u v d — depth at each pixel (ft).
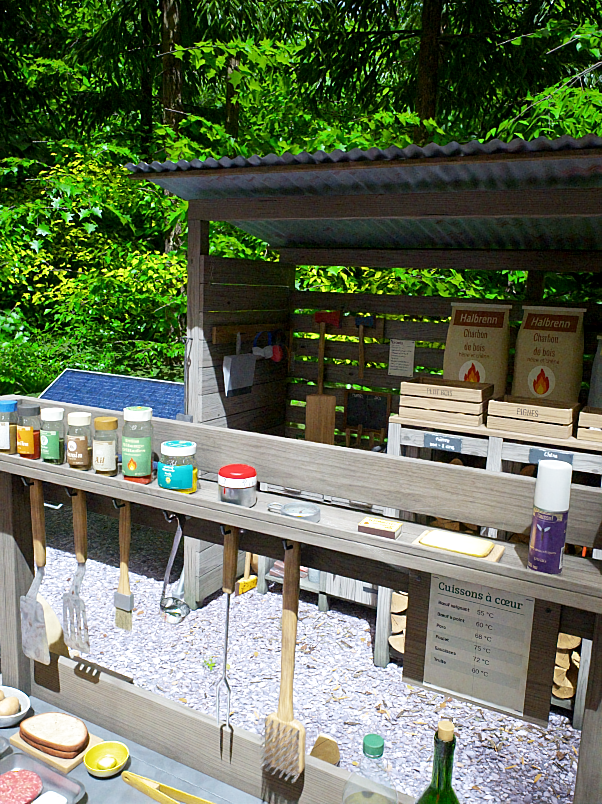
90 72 33.709
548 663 3.151
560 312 10.683
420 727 9.405
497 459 9.459
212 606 12.600
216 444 3.934
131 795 4.112
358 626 12.137
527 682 3.211
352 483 3.547
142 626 11.756
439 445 9.826
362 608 12.759
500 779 8.399
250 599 12.989
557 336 10.527
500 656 3.255
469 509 3.265
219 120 61.302
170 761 4.417
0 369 26.479
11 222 38.141
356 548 3.165
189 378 11.748
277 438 3.757
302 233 13.260
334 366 13.677
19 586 4.845
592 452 11.571
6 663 4.968
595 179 8.557
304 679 10.444
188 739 4.347
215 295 11.682
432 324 12.605
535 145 7.717
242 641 11.478
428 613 3.406
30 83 22.951
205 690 10.022
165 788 4.104
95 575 13.701
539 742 9.149
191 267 11.422
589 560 3.058
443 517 3.333
